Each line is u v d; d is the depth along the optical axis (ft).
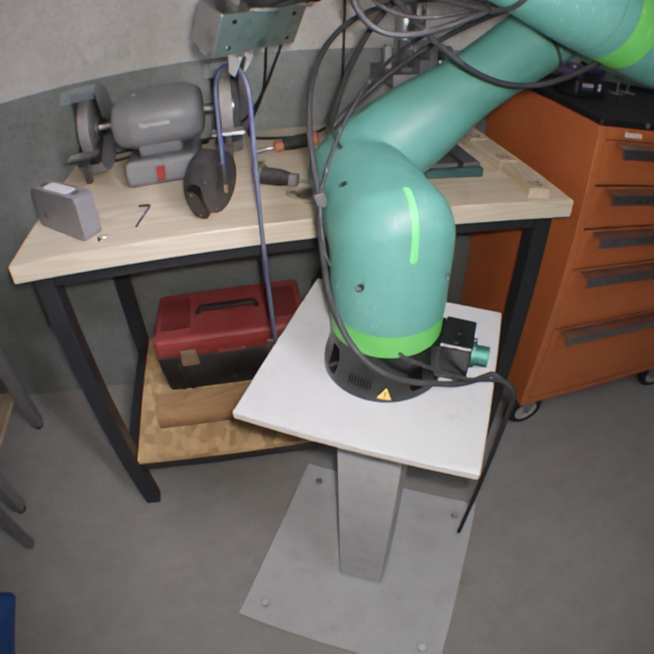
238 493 4.039
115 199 2.743
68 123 3.240
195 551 3.559
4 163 3.252
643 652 2.635
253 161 2.079
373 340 1.727
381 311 1.633
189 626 3.026
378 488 2.436
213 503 3.944
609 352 4.059
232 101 2.805
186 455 3.570
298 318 2.280
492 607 3.161
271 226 2.424
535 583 3.286
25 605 2.921
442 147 1.973
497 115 3.773
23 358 4.504
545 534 3.638
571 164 2.946
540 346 3.730
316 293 2.434
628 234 3.091
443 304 1.746
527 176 2.823
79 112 2.479
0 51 2.687
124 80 3.169
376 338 1.717
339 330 1.753
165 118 2.643
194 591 3.270
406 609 3.165
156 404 3.972
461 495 4.017
